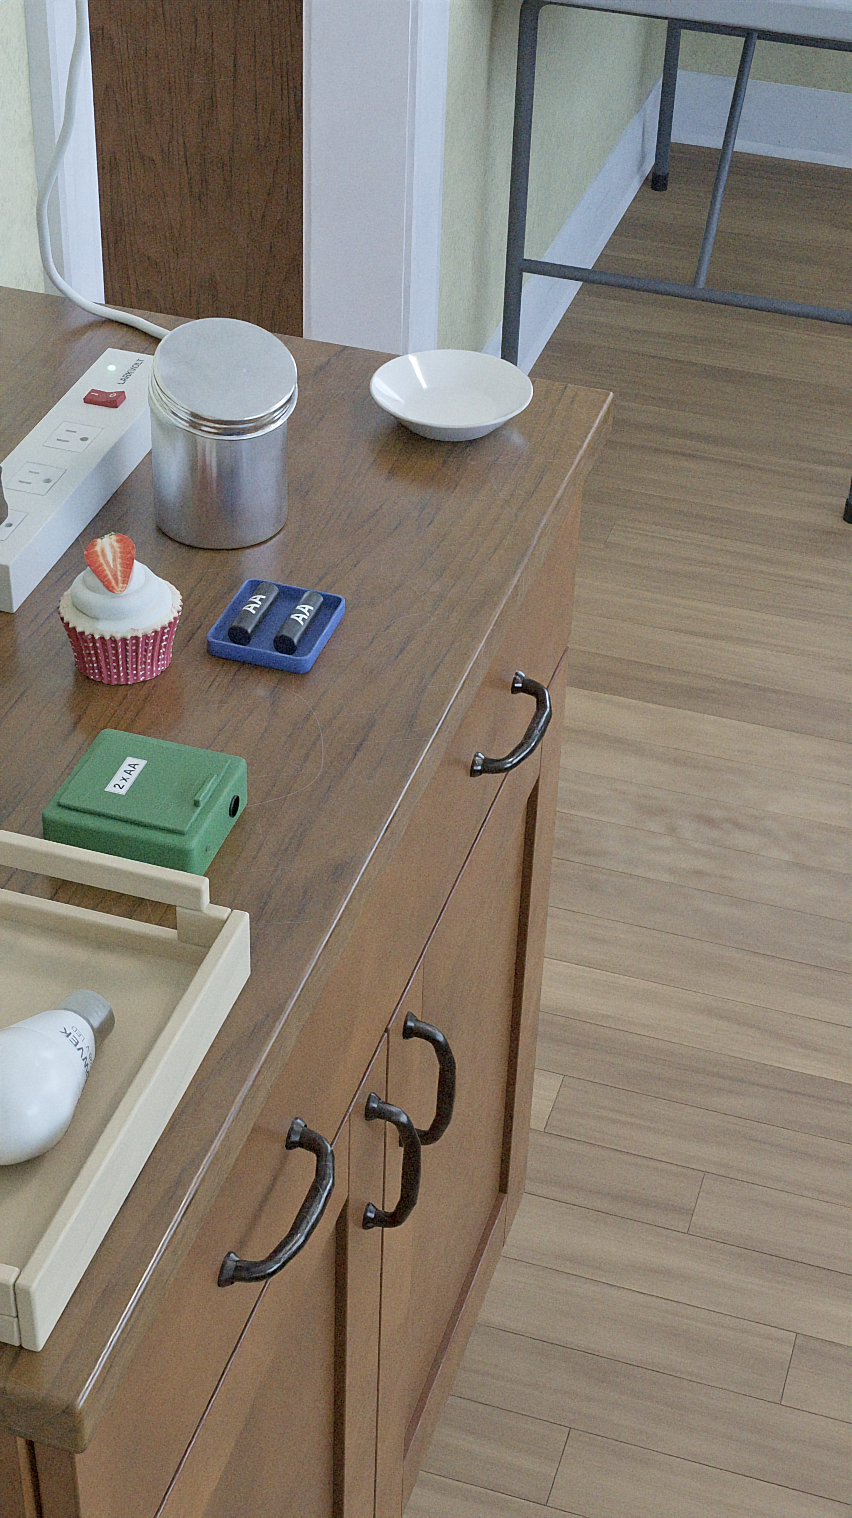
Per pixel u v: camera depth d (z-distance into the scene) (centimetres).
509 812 161.8
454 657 133.5
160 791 117.4
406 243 282.3
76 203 183.6
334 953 115.7
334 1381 148.0
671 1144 227.6
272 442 139.2
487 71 303.5
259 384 137.0
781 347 364.9
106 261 310.5
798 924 254.5
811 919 255.2
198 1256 108.3
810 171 421.1
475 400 156.6
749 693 289.3
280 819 121.2
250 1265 112.8
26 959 111.1
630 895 257.5
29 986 109.6
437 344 307.6
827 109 418.7
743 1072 235.9
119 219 306.1
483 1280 194.7
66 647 133.2
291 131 291.2
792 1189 223.3
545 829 177.8
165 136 297.0
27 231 179.8
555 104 345.4
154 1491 109.4
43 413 155.0
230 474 138.7
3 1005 108.5
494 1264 198.8
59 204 180.2
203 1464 117.3
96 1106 103.5
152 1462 108.0
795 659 295.5
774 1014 242.9
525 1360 206.1
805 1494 195.8
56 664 131.8
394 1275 156.0
